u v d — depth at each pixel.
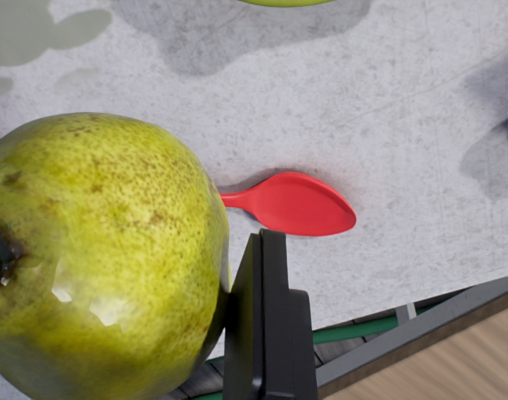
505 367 0.537
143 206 0.119
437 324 0.530
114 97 0.248
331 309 0.334
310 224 0.282
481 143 0.260
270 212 0.282
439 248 0.302
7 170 0.113
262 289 0.117
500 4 0.220
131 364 0.117
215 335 0.135
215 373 1.772
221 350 0.373
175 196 0.125
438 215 0.287
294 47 0.232
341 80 0.241
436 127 0.255
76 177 0.114
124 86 0.245
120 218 0.115
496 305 0.495
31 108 0.252
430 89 0.243
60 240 0.107
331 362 0.600
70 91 0.247
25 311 0.105
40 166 0.113
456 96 0.245
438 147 0.262
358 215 0.288
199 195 0.133
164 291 0.118
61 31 0.228
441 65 0.236
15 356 0.111
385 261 0.309
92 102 0.250
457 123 0.253
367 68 0.237
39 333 0.107
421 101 0.247
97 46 0.233
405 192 0.278
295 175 0.265
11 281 0.106
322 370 0.602
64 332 0.108
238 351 0.121
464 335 0.508
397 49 0.232
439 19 0.224
